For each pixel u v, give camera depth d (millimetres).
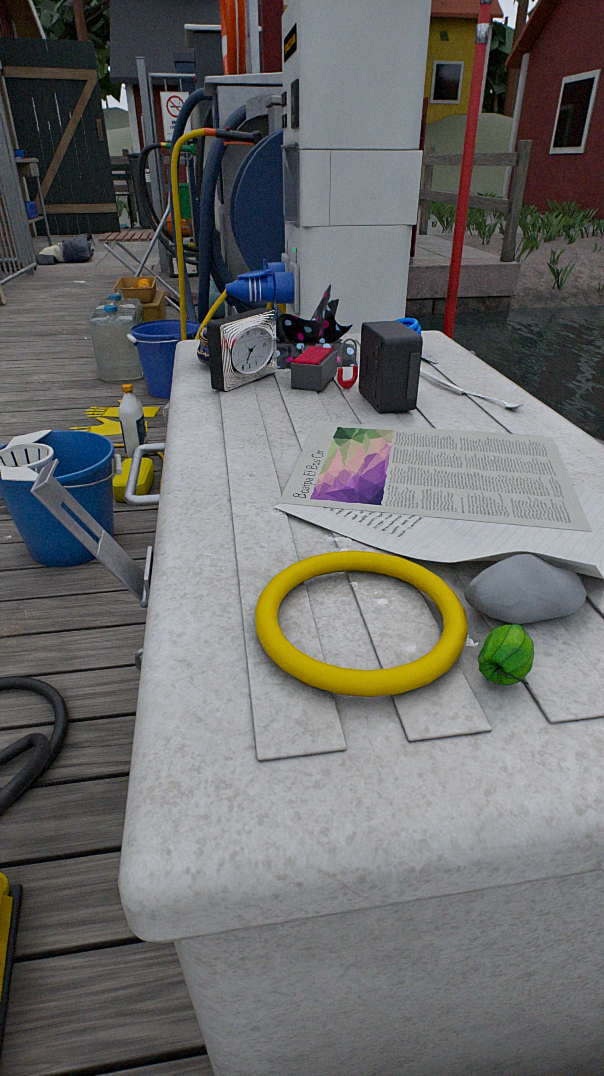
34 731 1035
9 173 4775
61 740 999
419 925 348
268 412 780
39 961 738
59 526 1376
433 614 432
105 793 934
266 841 288
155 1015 691
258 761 326
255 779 317
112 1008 697
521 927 371
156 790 311
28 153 7288
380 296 1202
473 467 628
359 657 395
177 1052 667
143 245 7014
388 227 1138
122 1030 679
